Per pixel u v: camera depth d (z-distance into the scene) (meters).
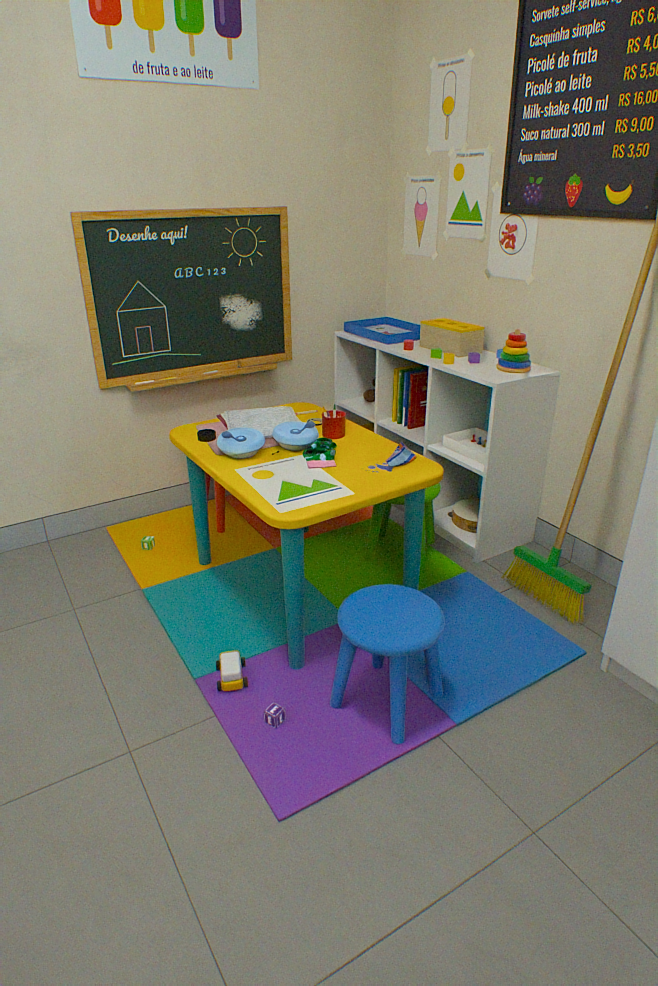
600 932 1.077
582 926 1.087
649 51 1.549
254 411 2.082
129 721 1.538
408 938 1.075
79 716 1.552
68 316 2.099
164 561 2.197
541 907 1.120
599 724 1.518
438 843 1.240
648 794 1.334
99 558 2.235
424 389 2.395
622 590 1.551
